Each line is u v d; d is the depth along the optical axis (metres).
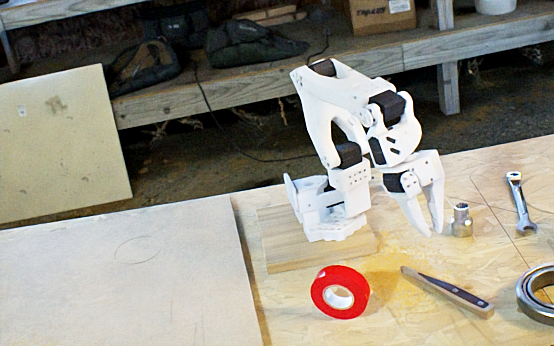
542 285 0.785
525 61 3.920
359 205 0.930
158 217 1.093
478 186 1.026
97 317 0.876
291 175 3.165
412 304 0.810
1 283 0.987
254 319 0.821
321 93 0.853
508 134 3.140
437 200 0.798
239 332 0.803
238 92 3.236
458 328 0.755
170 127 3.956
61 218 3.119
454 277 0.841
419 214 0.787
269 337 0.803
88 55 3.997
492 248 0.879
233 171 3.307
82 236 1.077
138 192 3.276
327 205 0.951
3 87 3.116
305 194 0.937
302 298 0.860
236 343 0.786
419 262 0.883
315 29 3.664
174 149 3.664
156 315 0.861
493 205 0.971
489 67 3.935
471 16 3.407
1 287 0.977
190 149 3.628
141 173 3.463
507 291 0.796
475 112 3.421
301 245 0.940
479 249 0.883
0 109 3.129
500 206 0.965
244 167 3.325
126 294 0.913
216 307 0.855
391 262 0.894
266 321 0.831
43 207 3.206
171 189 3.246
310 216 0.950
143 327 0.842
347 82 0.845
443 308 0.792
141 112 3.219
